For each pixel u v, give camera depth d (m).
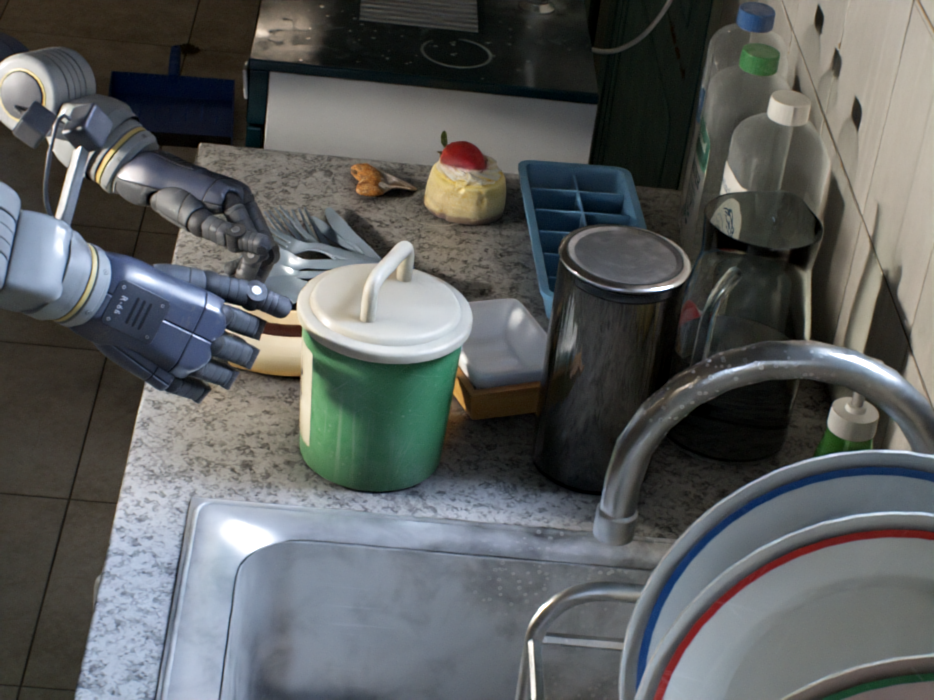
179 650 1.413
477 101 2.094
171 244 3.602
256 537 1.531
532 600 1.562
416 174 2.073
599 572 1.551
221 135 3.975
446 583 1.553
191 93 4.100
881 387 1.189
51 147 1.392
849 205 1.790
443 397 1.583
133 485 1.573
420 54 2.123
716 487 1.662
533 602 1.563
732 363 1.183
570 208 2.029
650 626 0.877
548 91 2.087
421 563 1.544
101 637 1.420
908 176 1.613
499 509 1.602
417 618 1.567
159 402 1.673
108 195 3.727
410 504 1.594
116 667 1.395
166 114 4.027
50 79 1.658
